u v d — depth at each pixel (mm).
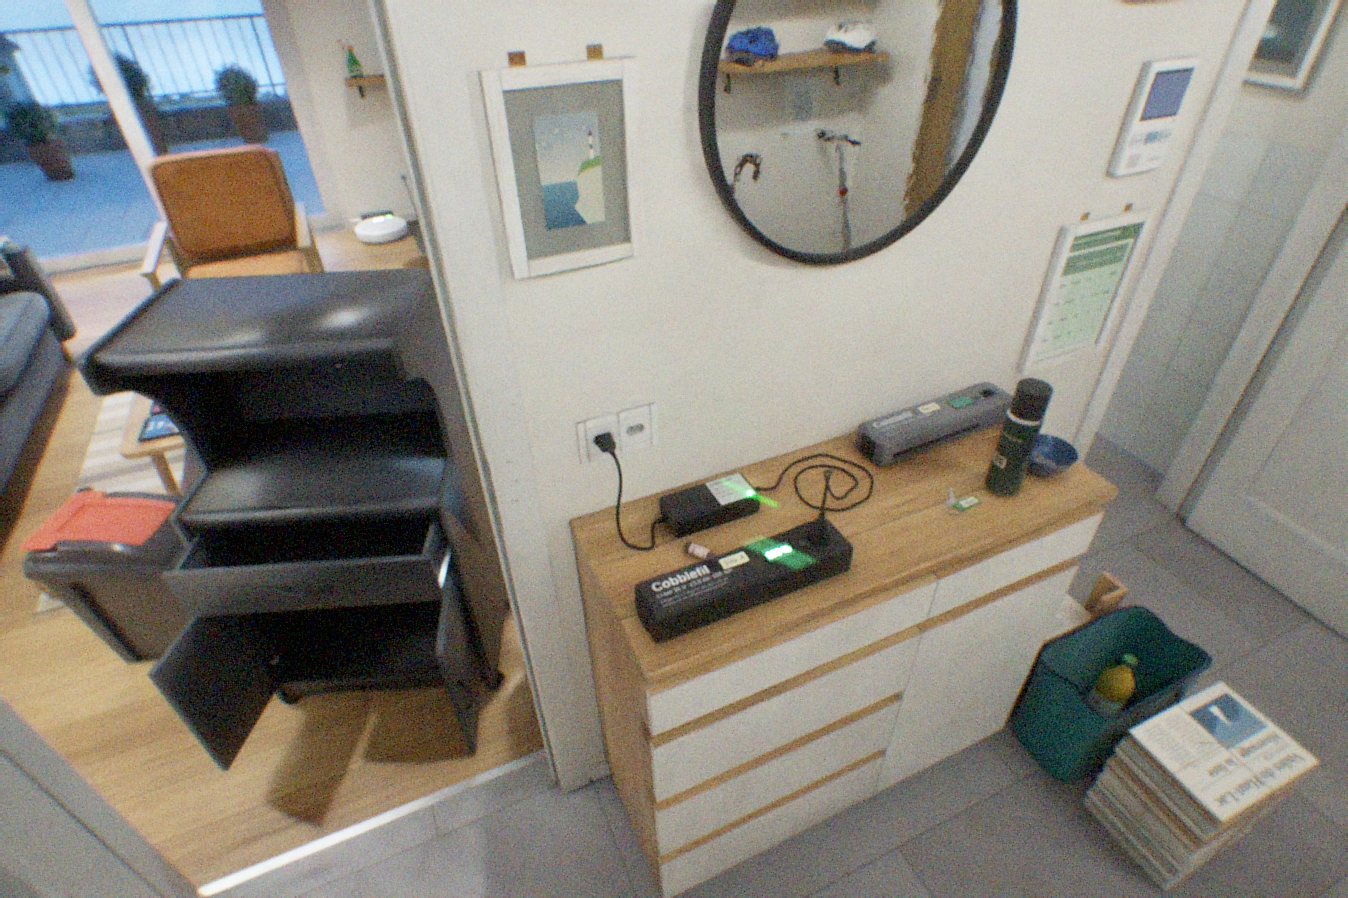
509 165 914
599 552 1251
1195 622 2232
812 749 1447
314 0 4293
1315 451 2122
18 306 3174
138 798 1832
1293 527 2228
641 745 1272
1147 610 1866
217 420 1757
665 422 1293
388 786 1851
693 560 1232
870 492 1359
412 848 1727
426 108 847
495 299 1015
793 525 1298
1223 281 2419
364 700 2053
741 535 1279
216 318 1477
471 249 962
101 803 1377
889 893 1635
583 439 1226
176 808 1810
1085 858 1687
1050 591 1511
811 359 1360
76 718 2017
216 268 3545
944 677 1527
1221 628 2212
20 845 1048
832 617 1204
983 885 1645
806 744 1422
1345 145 1903
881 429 1423
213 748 1691
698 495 1293
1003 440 1295
